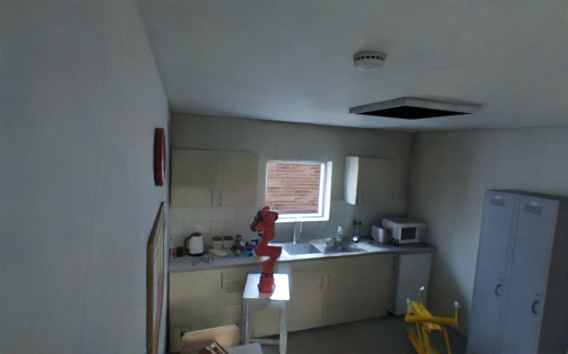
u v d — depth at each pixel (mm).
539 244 2416
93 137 358
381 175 3840
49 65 236
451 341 3384
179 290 2869
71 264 290
